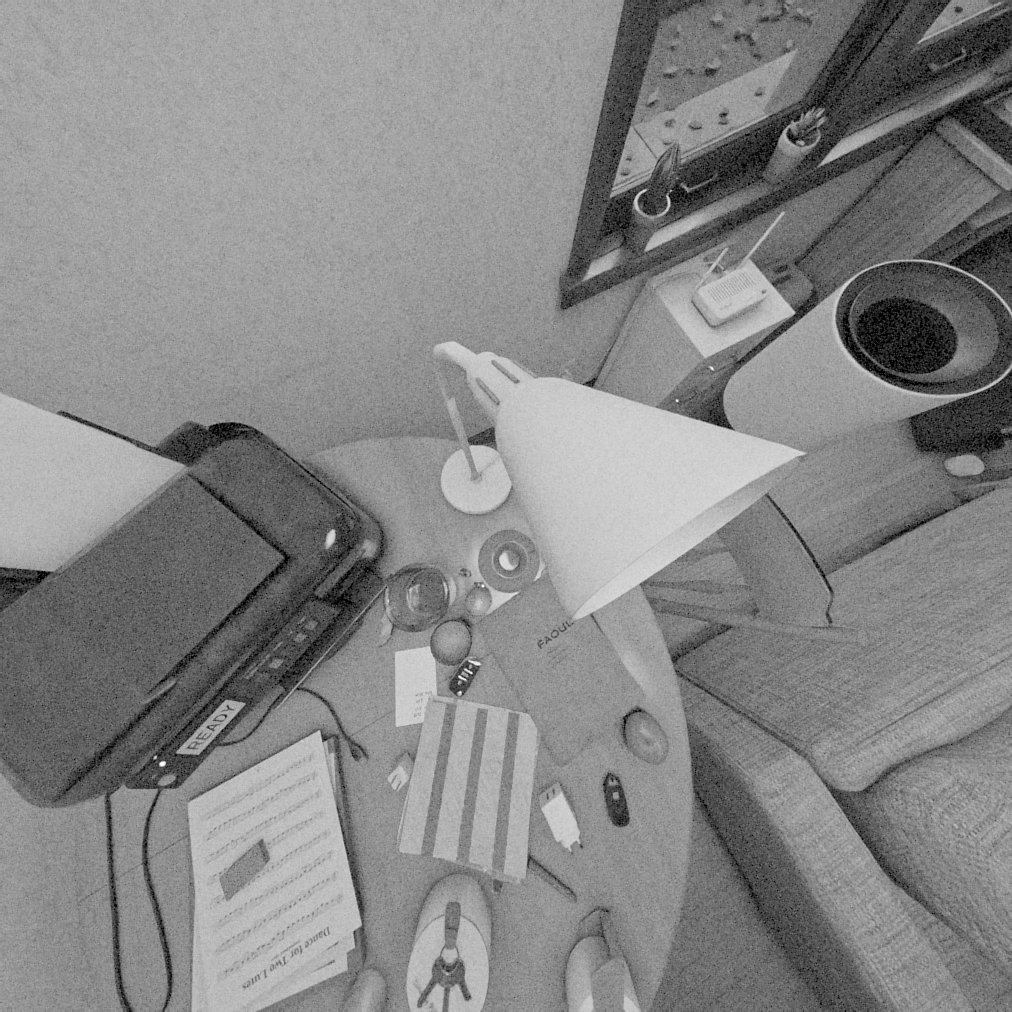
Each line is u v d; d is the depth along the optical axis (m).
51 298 0.412
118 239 0.390
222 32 0.310
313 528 0.377
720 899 1.056
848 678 0.705
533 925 0.457
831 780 0.590
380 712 0.512
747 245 1.021
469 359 0.141
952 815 0.505
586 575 0.057
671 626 1.235
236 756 0.501
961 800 0.512
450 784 0.488
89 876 0.472
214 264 0.442
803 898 0.618
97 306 0.434
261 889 0.451
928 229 1.006
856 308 0.431
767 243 1.071
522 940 0.454
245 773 0.483
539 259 0.670
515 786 0.488
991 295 0.428
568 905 0.461
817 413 0.470
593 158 0.541
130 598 0.348
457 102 0.413
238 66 0.327
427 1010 0.402
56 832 0.491
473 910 0.431
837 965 0.627
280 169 0.393
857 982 0.581
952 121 0.910
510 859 0.462
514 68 0.413
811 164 0.798
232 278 0.463
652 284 0.877
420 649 0.532
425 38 0.362
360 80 0.365
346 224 0.465
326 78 0.354
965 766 0.550
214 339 0.523
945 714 0.593
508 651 0.527
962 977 0.690
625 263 0.742
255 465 0.395
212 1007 0.428
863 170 0.982
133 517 0.367
